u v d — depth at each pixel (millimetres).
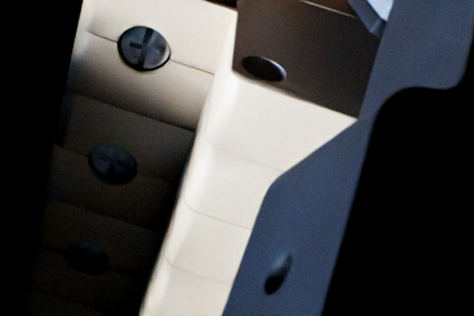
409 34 60
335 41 97
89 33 99
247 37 90
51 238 117
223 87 84
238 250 94
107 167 110
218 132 86
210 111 90
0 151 169
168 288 98
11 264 187
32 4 150
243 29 92
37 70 158
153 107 103
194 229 93
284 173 53
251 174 88
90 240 116
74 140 107
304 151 85
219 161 88
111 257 118
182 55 99
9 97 162
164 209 112
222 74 88
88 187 111
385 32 65
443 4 57
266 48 89
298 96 83
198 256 95
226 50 92
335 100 85
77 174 110
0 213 179
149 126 105
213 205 91
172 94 102
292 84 85
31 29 153
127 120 105
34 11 151
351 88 88
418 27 59
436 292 50
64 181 111
